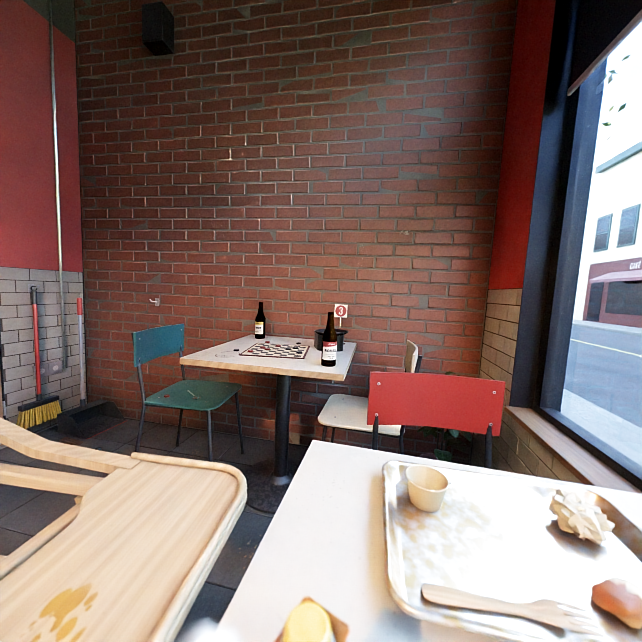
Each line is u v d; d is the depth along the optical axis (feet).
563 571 1.068
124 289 6.848
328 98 5.559
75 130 6.660
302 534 1.179
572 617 0.896
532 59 4.178
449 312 5.461
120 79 6.394
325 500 1.377
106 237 6.826
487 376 5.059
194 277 6.454
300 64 5.608
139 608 0.886
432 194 5.338
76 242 6.845
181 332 5.738
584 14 3.435
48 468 5.135
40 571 0.983
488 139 5.086
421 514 1.313
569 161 3.645
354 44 5.391
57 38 6.185
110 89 6.464
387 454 1.798
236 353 4.332
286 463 4.965
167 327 5.386
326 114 5.589
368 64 5.373
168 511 1.269
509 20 4.871
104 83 6.490
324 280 5.887
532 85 4.126
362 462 1.700
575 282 3.873
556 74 3.715
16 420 5.914
